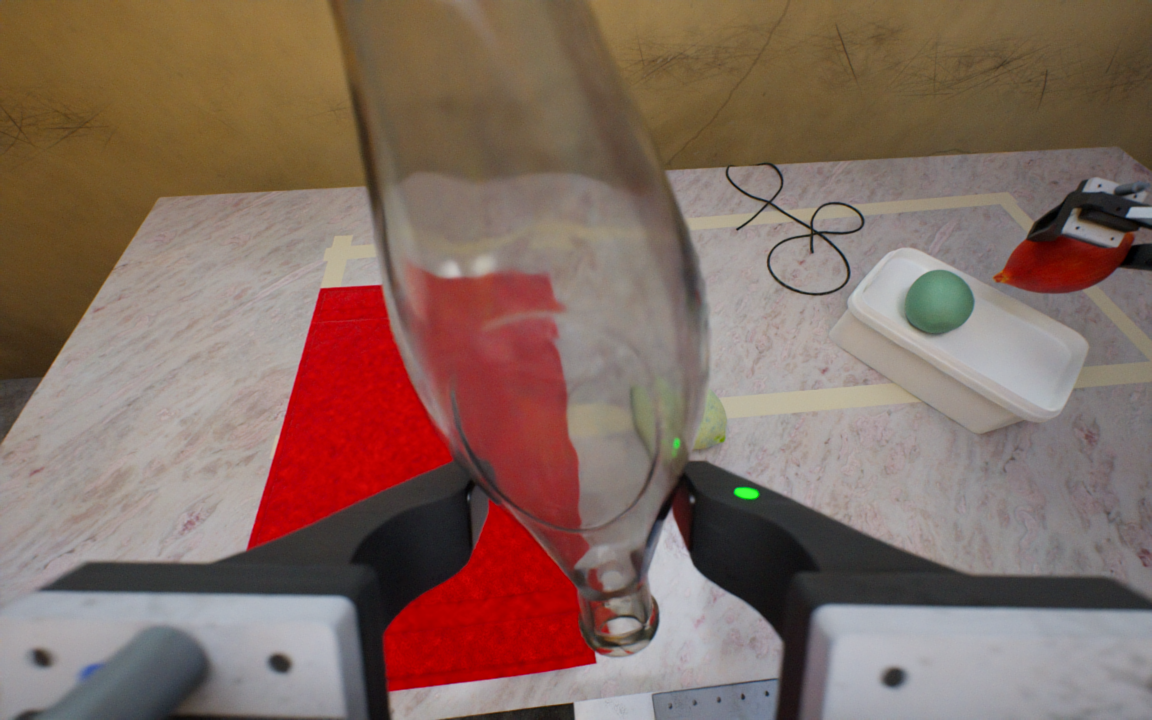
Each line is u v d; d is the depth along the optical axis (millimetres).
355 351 539
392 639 378
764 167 757
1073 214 343
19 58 645
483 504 118
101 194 849
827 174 748
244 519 435
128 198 861
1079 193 335
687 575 411
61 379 519
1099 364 543
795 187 728
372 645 55
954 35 733
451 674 365
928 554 423
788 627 55
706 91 778
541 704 358
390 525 88
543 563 412
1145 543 430
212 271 615
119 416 494
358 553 77
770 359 543
